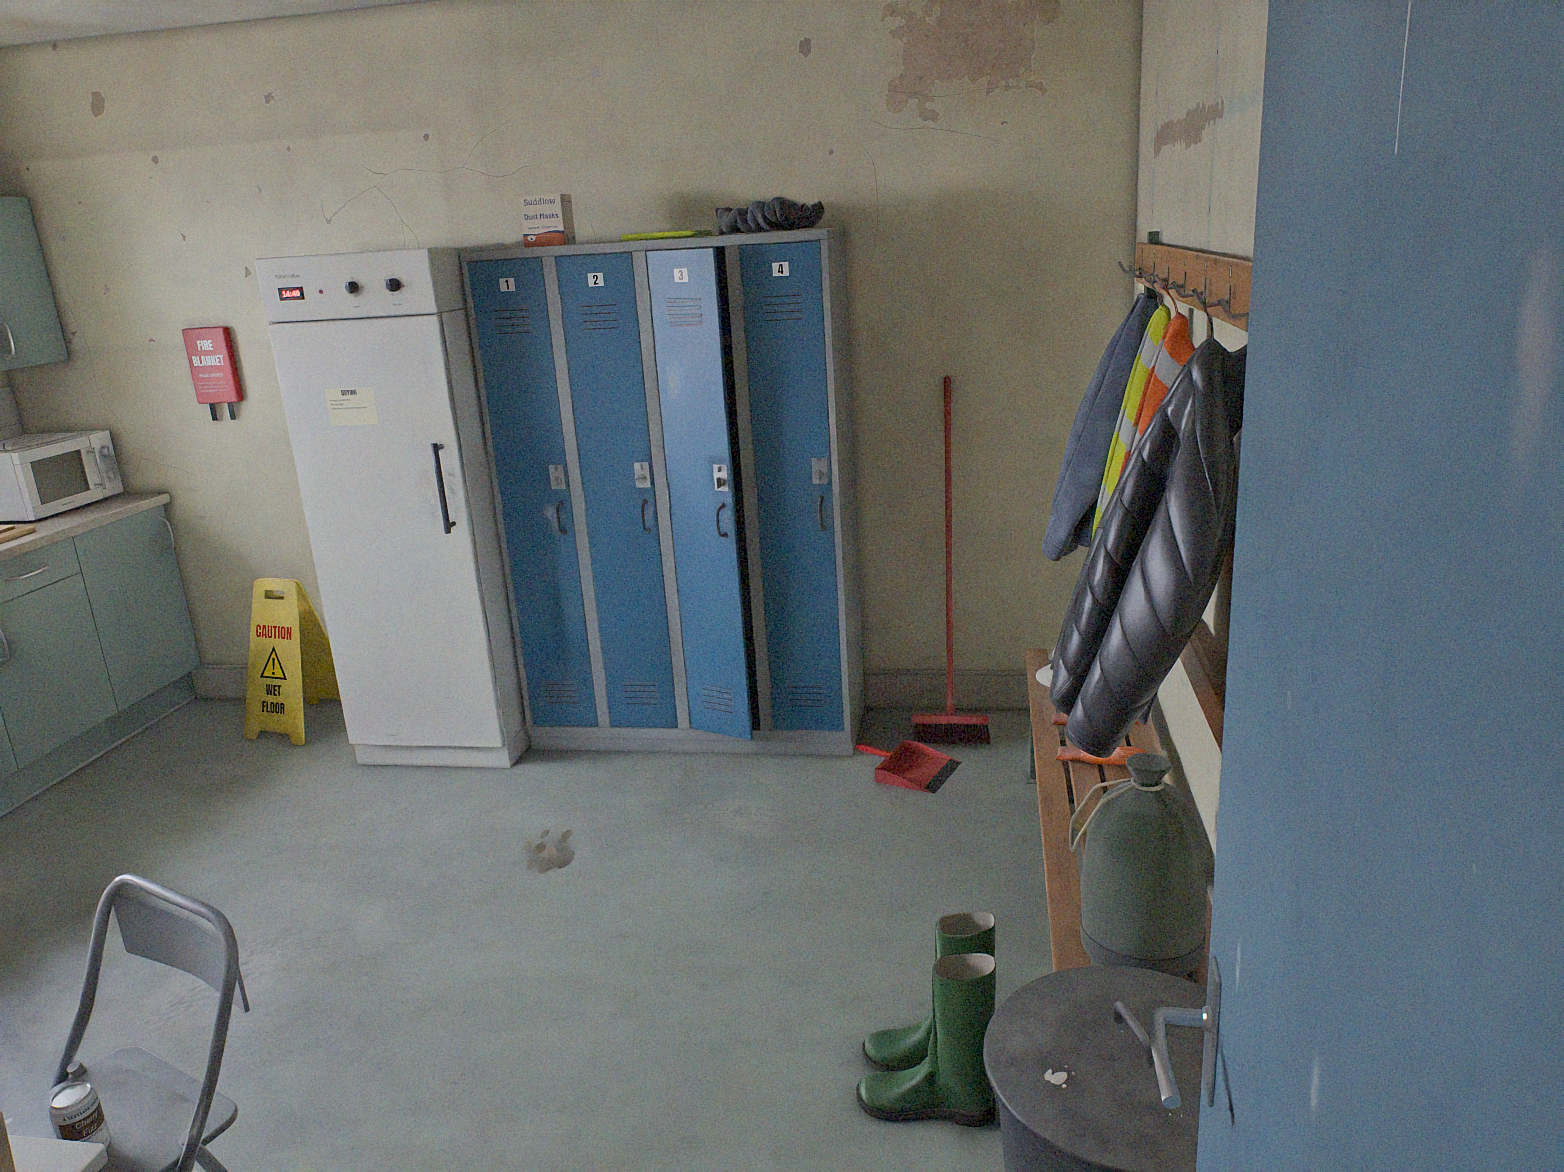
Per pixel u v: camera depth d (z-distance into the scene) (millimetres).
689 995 2773
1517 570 410
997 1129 2308
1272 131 872
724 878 3263
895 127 3710
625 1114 2410
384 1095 2508
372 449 3704
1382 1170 565
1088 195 3675
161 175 4187
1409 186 538
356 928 3135
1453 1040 469
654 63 3775
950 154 3707
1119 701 2063
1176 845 1972
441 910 3195
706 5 3692
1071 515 3255
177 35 4016
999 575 4119
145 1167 1755
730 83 3754
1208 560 1925
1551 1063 379
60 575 4096
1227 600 2306
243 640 4760
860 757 3947
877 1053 2483
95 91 4130
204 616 4756
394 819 3723
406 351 3579
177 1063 2650
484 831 3610
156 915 1947
